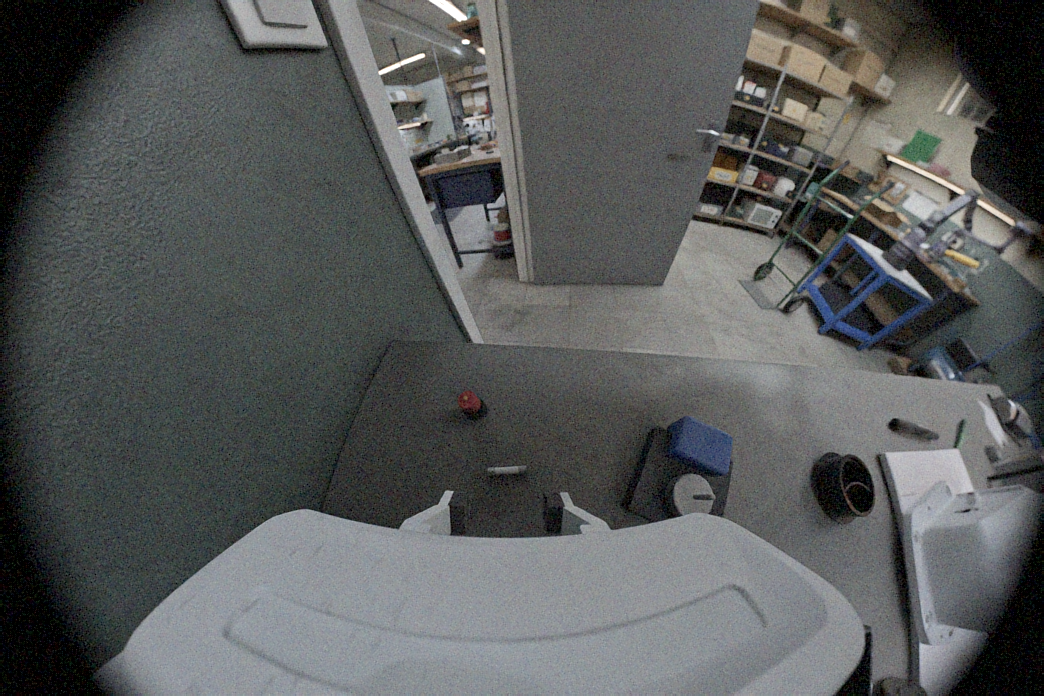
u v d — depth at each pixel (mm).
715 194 1970
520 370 217
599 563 56
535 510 148
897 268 537
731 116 1282
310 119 98
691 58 404
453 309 416
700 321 1276
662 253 1258
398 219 241
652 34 368
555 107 664
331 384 178
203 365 73
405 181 221
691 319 1291
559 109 670
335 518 63
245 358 100
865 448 114
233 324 90
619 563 56
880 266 583
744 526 117
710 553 52
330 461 172
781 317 1235
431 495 159
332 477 168
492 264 1806
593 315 1373
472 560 57
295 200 115
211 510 66
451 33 1855
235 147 60
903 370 704
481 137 1520
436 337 373
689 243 1831
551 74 550
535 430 183
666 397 186
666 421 174
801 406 157
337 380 185
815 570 79
